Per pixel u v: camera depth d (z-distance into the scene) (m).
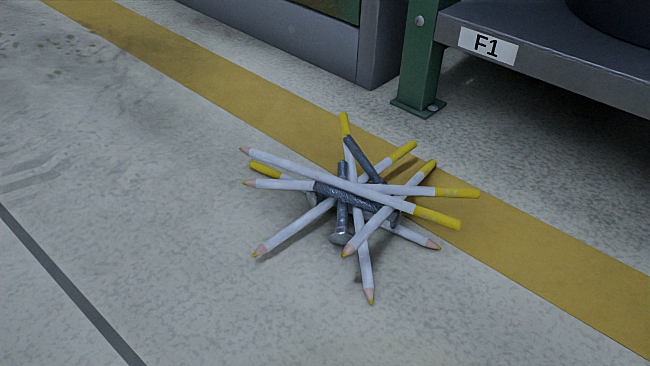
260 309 0.382
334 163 0.518
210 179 0.494
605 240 0.446
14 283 0.394
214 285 0.398
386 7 0.575
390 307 0.386
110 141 0.537
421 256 0.426
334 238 0.420
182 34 0.739
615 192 0.496
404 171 0.511
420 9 0.527
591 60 0.441
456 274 0.413
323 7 0.618
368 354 0.356
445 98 0.622
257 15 0.709
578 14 0.509
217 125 0.565
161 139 0.542
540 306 0.391
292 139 0.548
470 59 0.704
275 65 0.675
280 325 0.372
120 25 0.756
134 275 0.403
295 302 0.388
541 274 0.415
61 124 0.558
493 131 0.571
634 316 0.386
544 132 0.572
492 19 0.504
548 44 0.463
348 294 0.395
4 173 0.493
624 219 0.467
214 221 0.451
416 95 0.582
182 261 0.415
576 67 0.448
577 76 0.451
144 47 0.703
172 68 0.660
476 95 0.630
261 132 0.557
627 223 0.463
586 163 0.530
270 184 0.437
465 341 0.366
